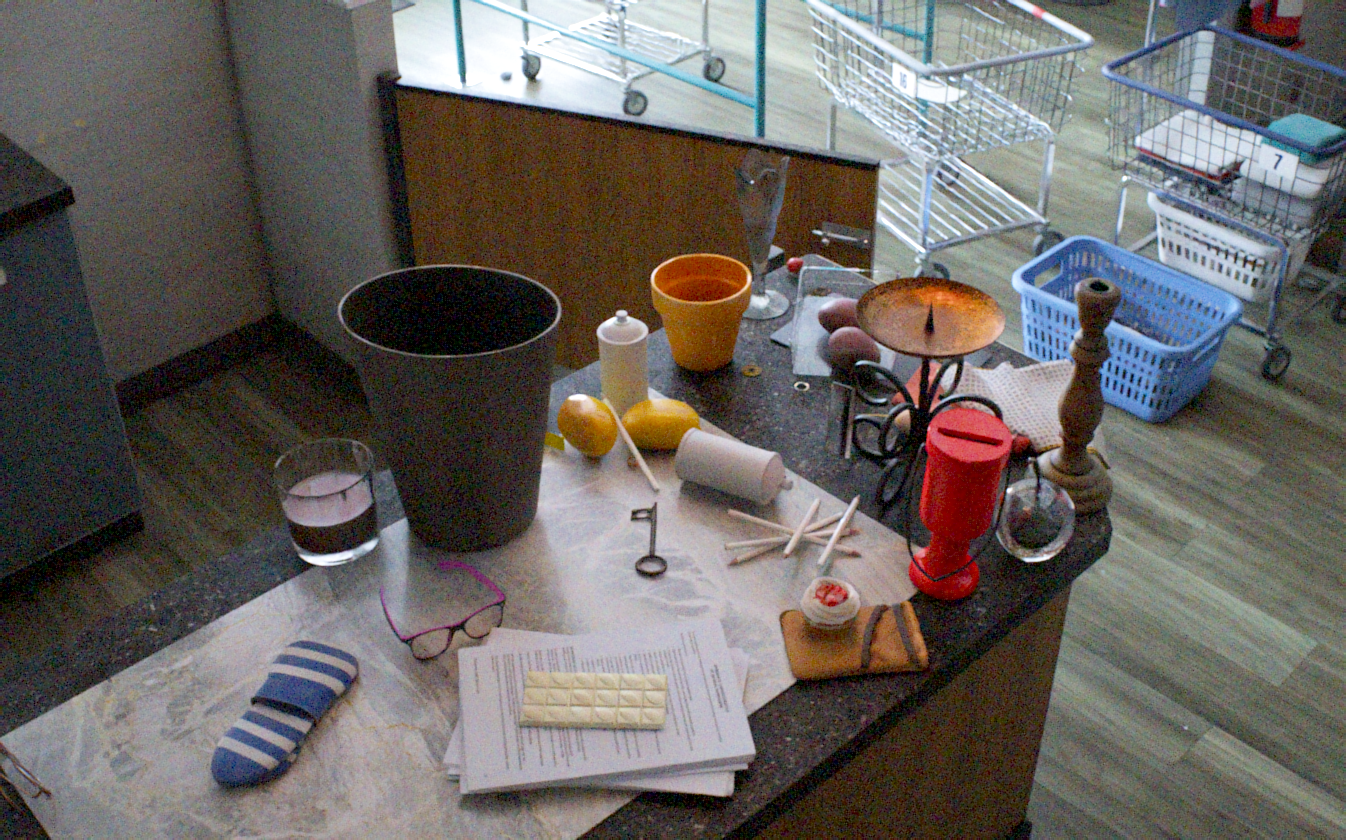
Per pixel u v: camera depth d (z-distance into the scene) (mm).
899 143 4008
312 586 1809
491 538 1849
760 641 1719
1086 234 4413
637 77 5091
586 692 1614
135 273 3596
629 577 1814
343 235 3466
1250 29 4008
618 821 1512
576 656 1671
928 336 1828
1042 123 4078
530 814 1517
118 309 3604
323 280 3649
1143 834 2605
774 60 5545
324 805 1528
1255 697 2867
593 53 5640
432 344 1886
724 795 1519
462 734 1590
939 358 1765
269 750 1564
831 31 5784
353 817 1515
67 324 2951
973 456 1640
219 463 3573
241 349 3917
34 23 3136
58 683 1677
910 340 1821
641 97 5101
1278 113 4506
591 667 1657
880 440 1835
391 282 1828
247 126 3624
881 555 1836
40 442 3016
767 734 1605
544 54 5282
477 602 1782
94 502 3173
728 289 2195
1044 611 1914
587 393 2139
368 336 1826
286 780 1556
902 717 1663
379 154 3232
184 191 3598
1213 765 2729
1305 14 4366
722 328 2124
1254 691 2880
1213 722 2819
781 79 5394
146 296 3646
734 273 2182
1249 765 2724
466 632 1713
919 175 4742
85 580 3227
